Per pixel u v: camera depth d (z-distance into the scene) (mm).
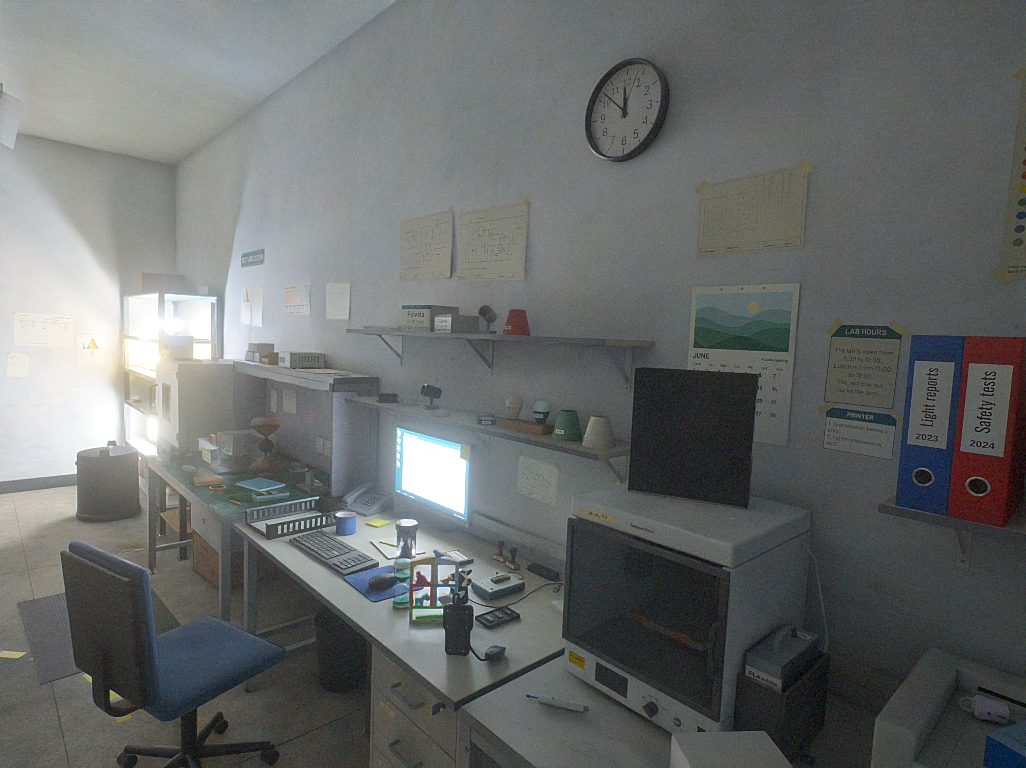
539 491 2180
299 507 2645
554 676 1455
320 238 3498
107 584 1668
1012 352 954
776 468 1531
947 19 1241
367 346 3111
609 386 1928
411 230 2770
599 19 1921
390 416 2855
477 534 2460
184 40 3302
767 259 1535
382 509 2718
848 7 1380
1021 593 1175
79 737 2220
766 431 1543
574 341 1706
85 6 2985
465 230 2467
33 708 2374
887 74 1325
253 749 2090
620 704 1354
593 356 1975
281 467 3467
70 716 2335
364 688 2595
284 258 3909
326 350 3475
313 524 2490
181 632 2125
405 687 1549
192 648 2045
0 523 4474
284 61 3513
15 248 5144
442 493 2362
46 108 4462
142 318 5840
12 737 2206
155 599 3341
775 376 1522
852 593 1404
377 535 2408
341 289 3312
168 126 4760
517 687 1403
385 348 2975
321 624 2674
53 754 2128
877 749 969
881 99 1334
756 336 1557
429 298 2677
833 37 1405
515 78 2222
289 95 3783
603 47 1912
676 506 1374
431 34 2615
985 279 1205
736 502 1376
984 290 1207
